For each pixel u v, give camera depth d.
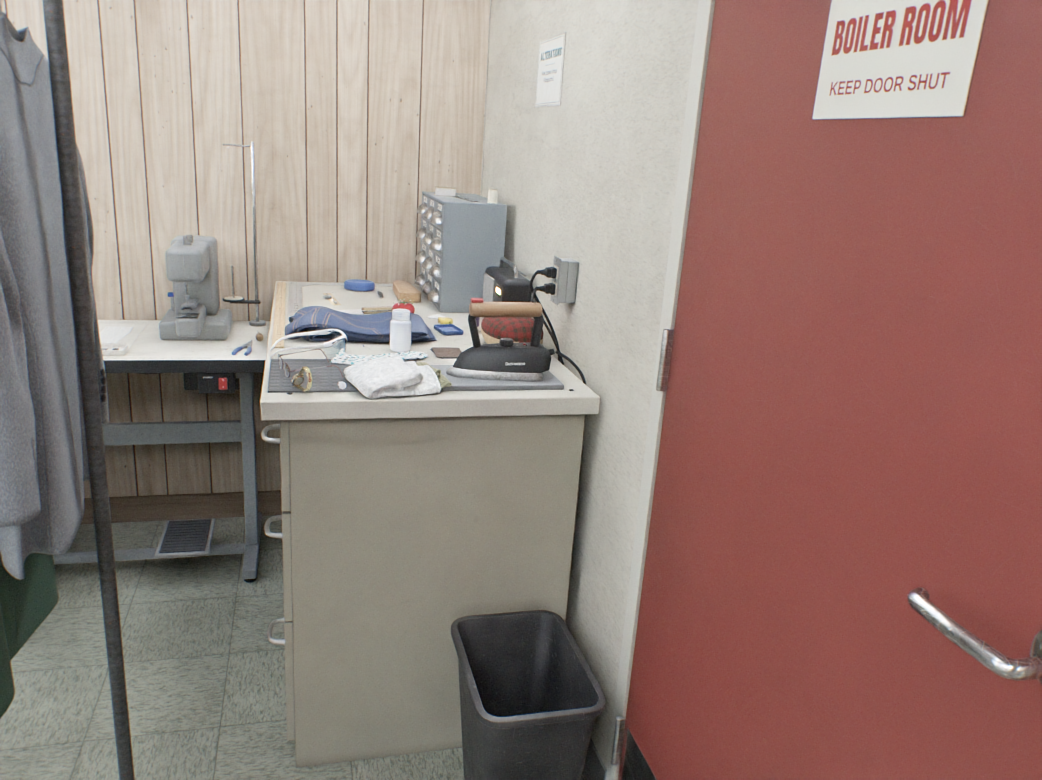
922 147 0.880
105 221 2.690
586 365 1.908
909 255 0.901
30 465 1.125
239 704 2.097
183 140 2.673
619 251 1.702
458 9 2.753
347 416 1.641
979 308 0.810
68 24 2.500
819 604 1.067
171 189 2.709
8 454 1.087
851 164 0.993
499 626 1.877
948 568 0.853
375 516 1.755
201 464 3.014
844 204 1.006
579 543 1.975
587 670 1.698
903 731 0.921
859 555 0.989
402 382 1.664
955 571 0.844
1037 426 0.748
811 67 1.066
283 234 2.838
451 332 2.225
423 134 2.849
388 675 1.885
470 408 1.700
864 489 0.979
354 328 2.085
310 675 1.835
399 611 1.840
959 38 0.826
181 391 2.916
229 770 1.881
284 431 1.652
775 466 1.161
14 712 2.018
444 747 1.985
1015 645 0.775
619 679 1.733
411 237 2.947
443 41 2.773
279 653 2.312
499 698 1.922
